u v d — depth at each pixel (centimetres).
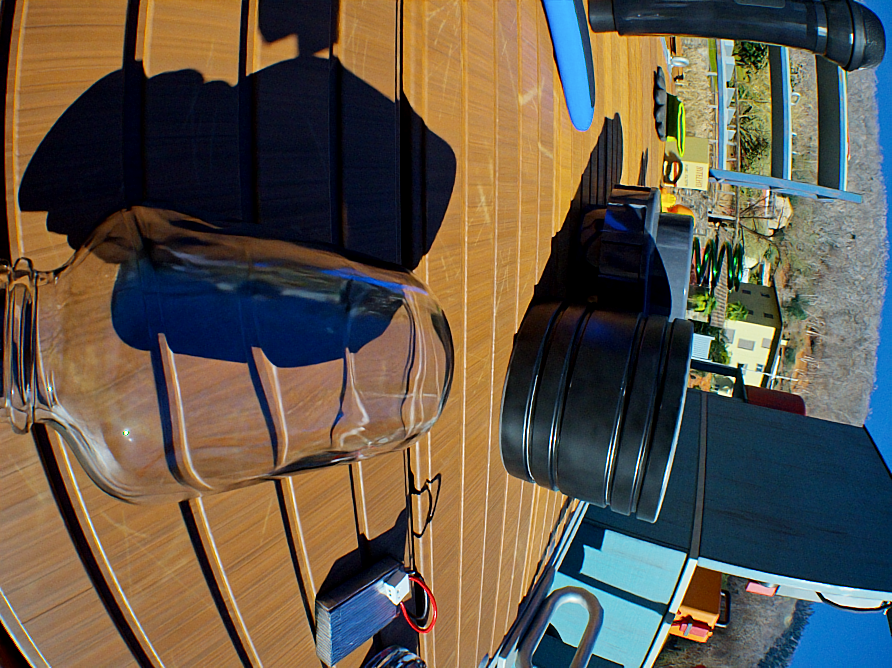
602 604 75.6
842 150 131.3
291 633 10.6
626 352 18.7
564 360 19.9
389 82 11.4
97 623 5.5
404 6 12.1
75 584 5.2
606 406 18.2
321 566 11.5
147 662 6.6
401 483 14.7
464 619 22.1
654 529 70.2
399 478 14.5
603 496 19.2
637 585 70.0
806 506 65.2
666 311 26.0
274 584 9.9
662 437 16.5
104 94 5.2
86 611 5.3
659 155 83.9
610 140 36.7
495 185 18.0
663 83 67.2
